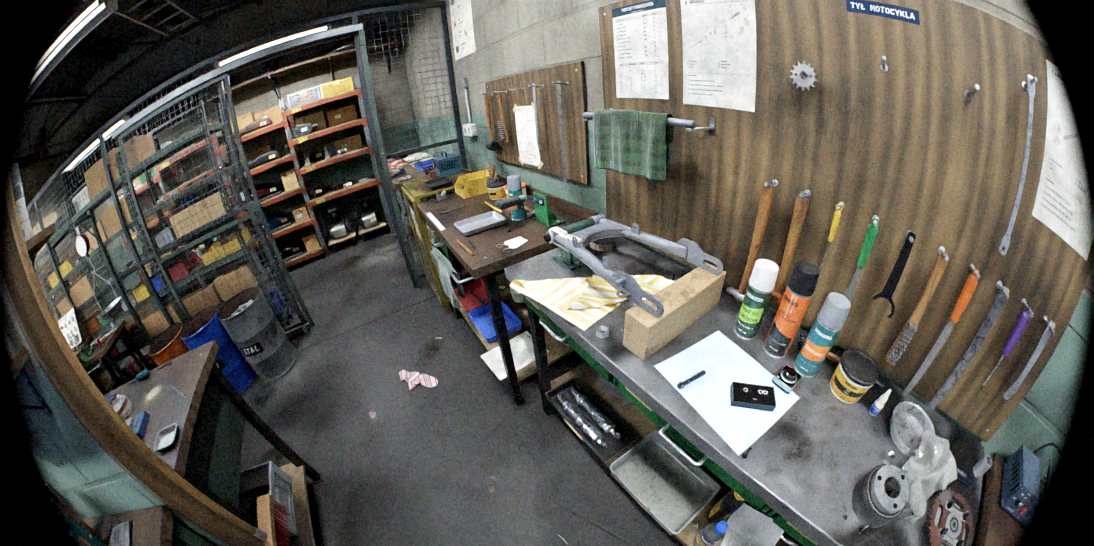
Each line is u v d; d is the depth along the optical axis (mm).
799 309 521
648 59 763
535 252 1160
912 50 218
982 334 194
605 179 1153
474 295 2033
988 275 192
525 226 1318
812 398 482
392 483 1138
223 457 554
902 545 152
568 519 1007
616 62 862
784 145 553
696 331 713
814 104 455
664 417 557
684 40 645
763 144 597
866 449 342
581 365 1482
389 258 3126
